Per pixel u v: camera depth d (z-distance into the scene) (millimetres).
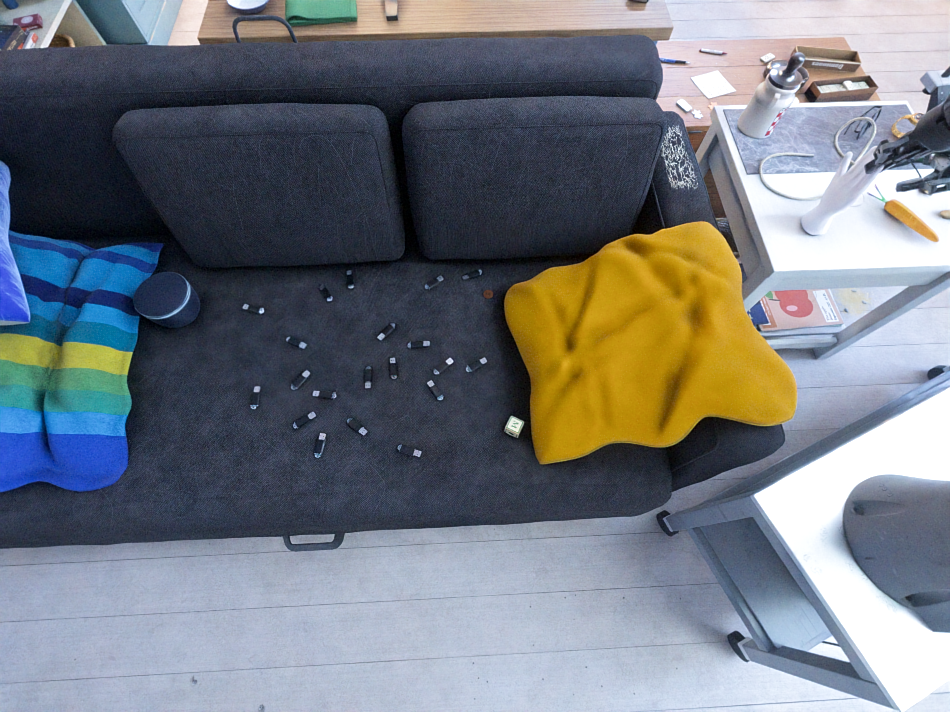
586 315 989
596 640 1276
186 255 1266
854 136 1251
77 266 1131
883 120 1276
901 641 804
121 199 1208
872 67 2258
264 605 1304
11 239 1054
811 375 1599
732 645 1260
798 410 1548
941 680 782
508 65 973
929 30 2379
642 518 1406
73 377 997
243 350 1150
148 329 1171
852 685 852
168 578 1330
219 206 1033
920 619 818
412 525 1101
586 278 1031
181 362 1134
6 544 1057
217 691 1223
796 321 1531
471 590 1323
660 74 999
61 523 994
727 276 919
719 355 856
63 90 954
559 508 1029
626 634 1282
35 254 1072
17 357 960
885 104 1307
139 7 2114
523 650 1265
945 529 723
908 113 1288
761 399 842
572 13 1171
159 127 925
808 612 1113
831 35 2356
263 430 1068
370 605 1306
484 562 1353
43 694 1217
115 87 955
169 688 1224
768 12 2430
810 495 903
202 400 1097
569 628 1287
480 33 1144
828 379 1594
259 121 927
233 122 926
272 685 1229
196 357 1139
